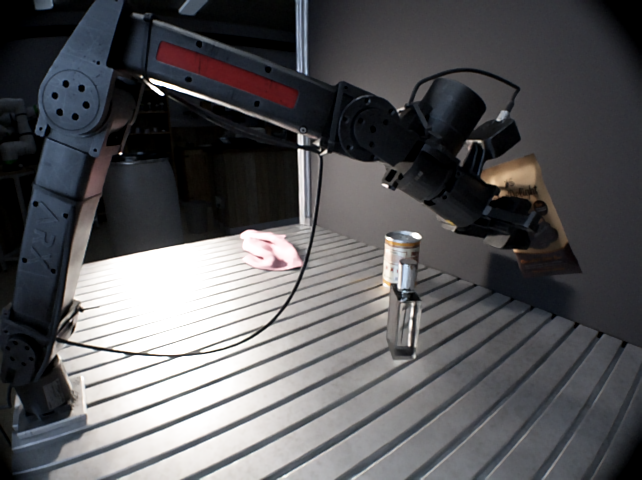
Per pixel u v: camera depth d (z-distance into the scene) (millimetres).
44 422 343
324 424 374
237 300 658
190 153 4583
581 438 328
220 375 453
